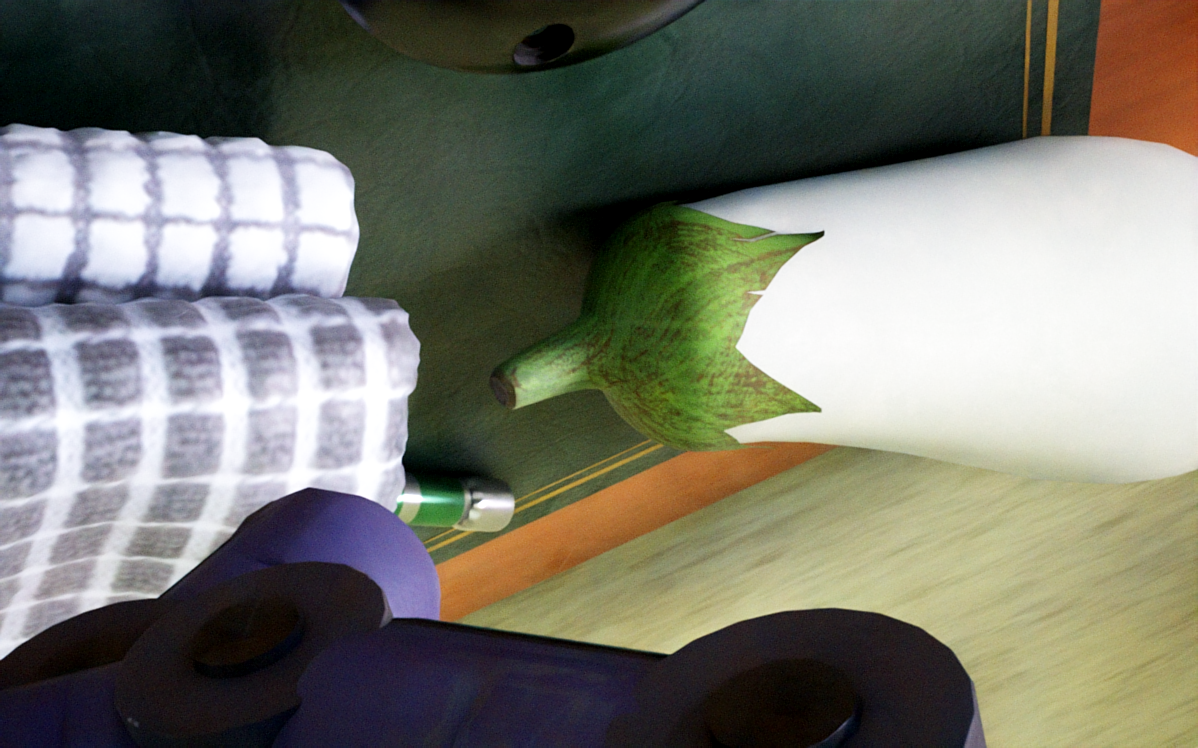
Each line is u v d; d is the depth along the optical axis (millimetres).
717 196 378
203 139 285
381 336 271
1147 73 404
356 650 65
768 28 336
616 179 359
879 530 529
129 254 268
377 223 341
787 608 524
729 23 330
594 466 464
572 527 491
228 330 259
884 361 352
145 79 286
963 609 514
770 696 56
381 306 276
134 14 273
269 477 263
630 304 347
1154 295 358
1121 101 410
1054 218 360
